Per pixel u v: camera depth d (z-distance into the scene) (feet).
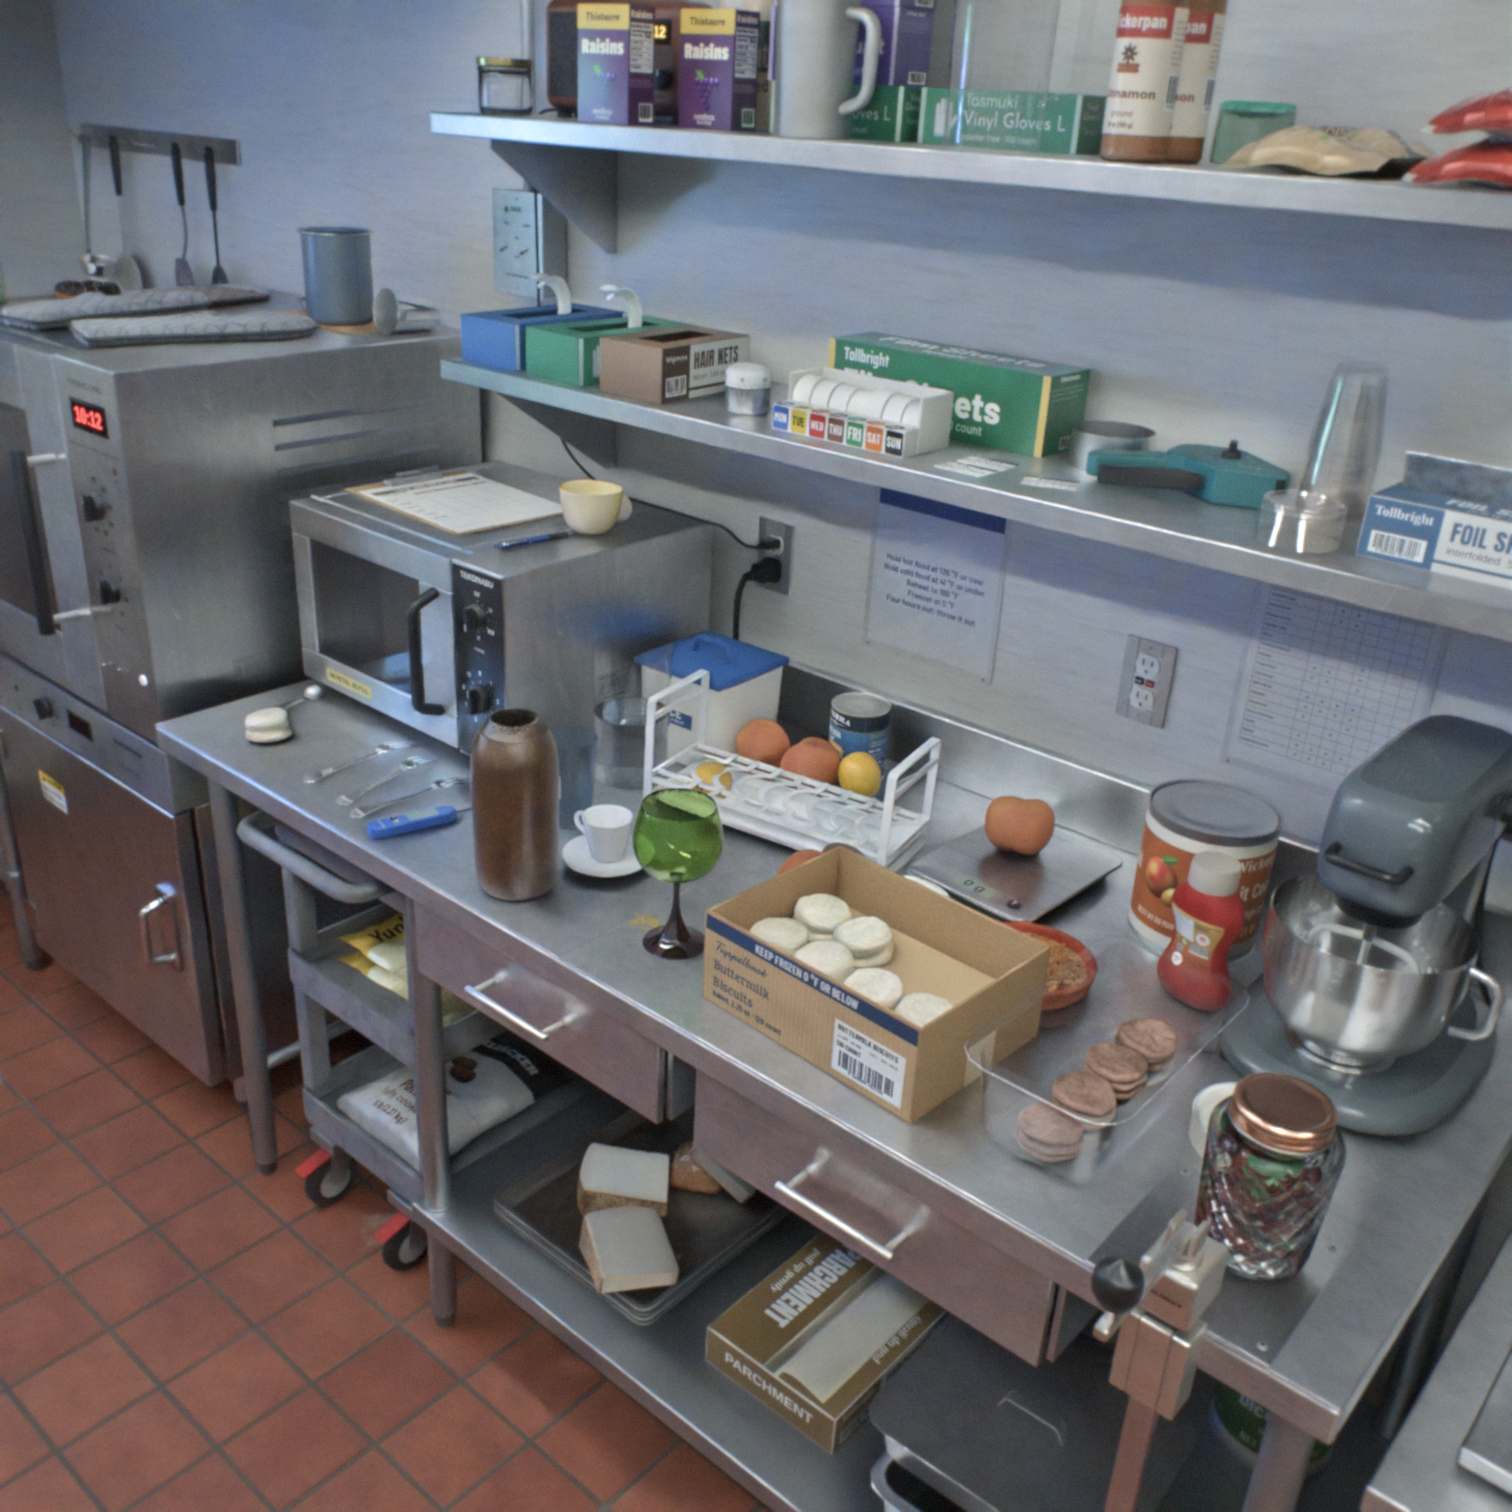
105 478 7.149
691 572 7.368
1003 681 6.796
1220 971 5.290
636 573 7.059
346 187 8.979
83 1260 7.914
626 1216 6.889
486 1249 7.016
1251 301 5.523
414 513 7.215
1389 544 4.718
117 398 6.845
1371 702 5.661
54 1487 6.652
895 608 7.084
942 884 6.015
